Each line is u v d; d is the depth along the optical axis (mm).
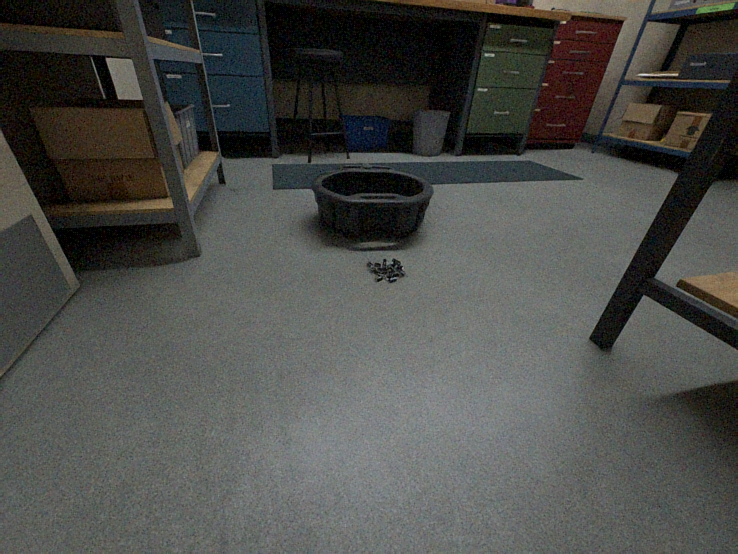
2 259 618
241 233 1170
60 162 878
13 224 652
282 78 2473
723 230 1396
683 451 537
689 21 2442
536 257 1108
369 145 2552
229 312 790
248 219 1282
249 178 1761
